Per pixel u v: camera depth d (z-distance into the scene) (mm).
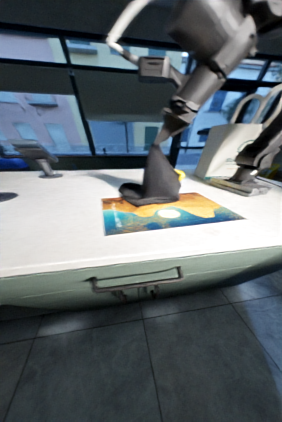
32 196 405
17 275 206
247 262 337
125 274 270
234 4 150
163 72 205
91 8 1315
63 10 1303
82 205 354
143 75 208
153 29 1462
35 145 470
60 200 382
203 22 157
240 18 159
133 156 2537
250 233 255
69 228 262
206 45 176
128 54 200
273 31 198
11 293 263
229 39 171
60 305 455
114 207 345
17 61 1516
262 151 344
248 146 374
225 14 153
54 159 579
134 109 1961
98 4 1304
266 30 201
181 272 261
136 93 1829
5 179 569
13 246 217
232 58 189
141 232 254
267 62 1810
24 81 1601
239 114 2268
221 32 165
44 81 1623
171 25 164
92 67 1628
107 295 429
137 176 643
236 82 1927
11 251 207
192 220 294
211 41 172
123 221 287
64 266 200
